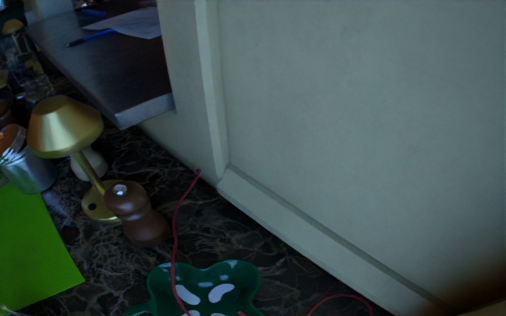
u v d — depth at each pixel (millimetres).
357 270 277
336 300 311
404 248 222
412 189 184
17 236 359
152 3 1042
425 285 226
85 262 342
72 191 433
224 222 398
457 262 183
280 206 322
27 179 393
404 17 118
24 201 410
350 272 280
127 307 272
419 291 235
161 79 379
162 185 446
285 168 281
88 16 736
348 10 137
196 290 316
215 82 262
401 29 124
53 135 260
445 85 126
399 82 146
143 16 650
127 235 345
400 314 246
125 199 293
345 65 165
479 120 122
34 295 291
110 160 485
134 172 465
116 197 293
